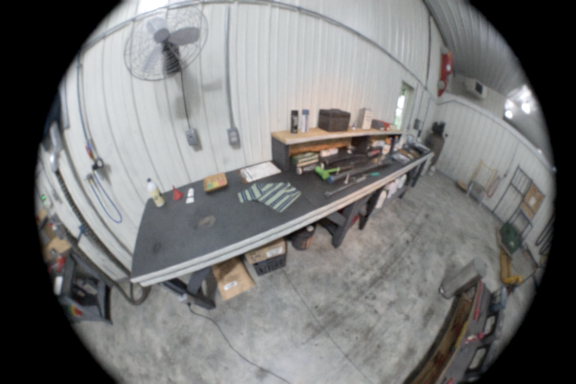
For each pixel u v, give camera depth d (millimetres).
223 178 1093
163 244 586
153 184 726
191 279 745
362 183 1104
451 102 2589
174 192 864
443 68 2003
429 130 3781
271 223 768
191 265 585
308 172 1199
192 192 910
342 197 958
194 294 841
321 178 1134
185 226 703
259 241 760
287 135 1122
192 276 743
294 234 1519
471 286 742
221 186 986
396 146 1766
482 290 542
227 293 1181
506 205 1537
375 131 1551
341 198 950
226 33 533
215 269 1342
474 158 2531
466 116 2302
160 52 297
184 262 537
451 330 545
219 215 791
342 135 1280
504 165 1465
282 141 1075
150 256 511
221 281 1240
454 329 535
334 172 1218
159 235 624
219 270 1334
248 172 1168
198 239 648
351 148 1587
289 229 834
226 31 523
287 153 1117
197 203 859
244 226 742
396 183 2011
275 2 474
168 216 745
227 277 1278
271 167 1240
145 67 282
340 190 1002
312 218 906
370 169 1252
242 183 1050
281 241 1271
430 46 1364
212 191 965
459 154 3029
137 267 438
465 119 2380
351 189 1034
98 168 434
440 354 392
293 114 1049
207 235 675
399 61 1343
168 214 758
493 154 1800
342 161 1402
